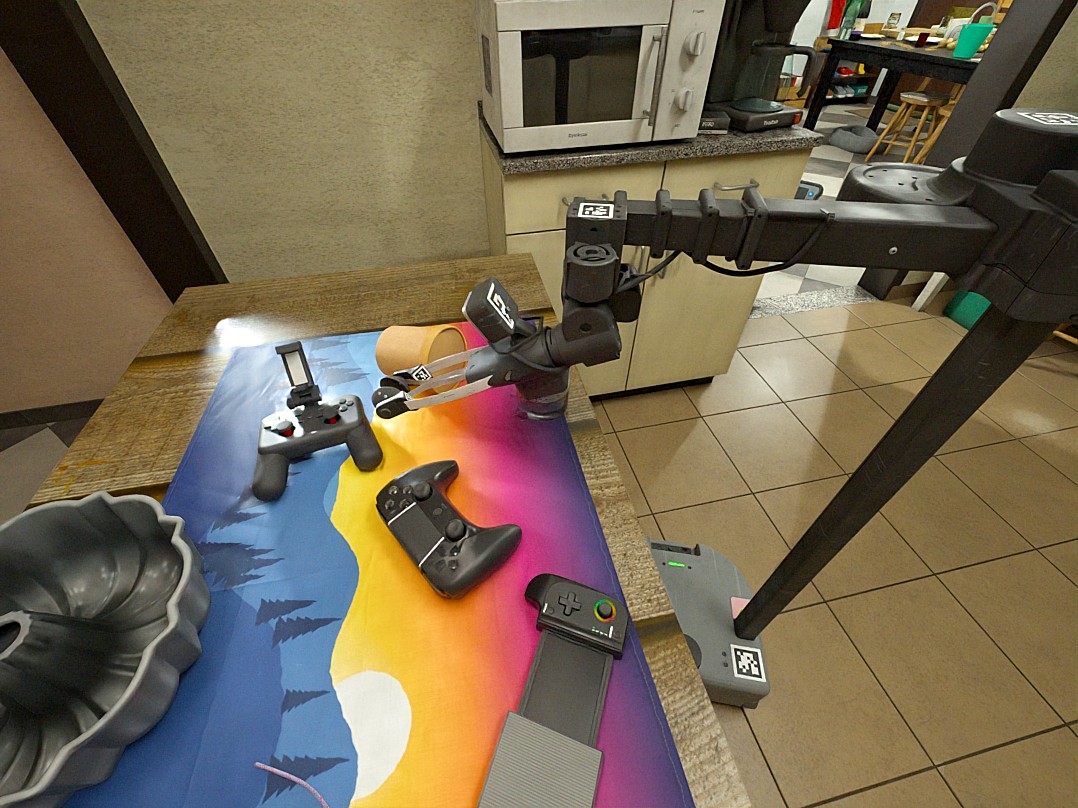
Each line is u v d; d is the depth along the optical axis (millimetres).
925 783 897
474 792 346
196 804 343
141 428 631
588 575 467
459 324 801
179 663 373
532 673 394
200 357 745
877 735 953
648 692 391
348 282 917
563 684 387
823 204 414
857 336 1963
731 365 1836
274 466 533
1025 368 1792
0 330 1412
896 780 902
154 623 428
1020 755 926
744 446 1528
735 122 1121
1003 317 403
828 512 653
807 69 1048
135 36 1036
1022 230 363
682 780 349
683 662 408
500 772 343
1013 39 1536
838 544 662
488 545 446
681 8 870
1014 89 1573
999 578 1190
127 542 467
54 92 1013
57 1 923
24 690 348
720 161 1097
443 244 1524
